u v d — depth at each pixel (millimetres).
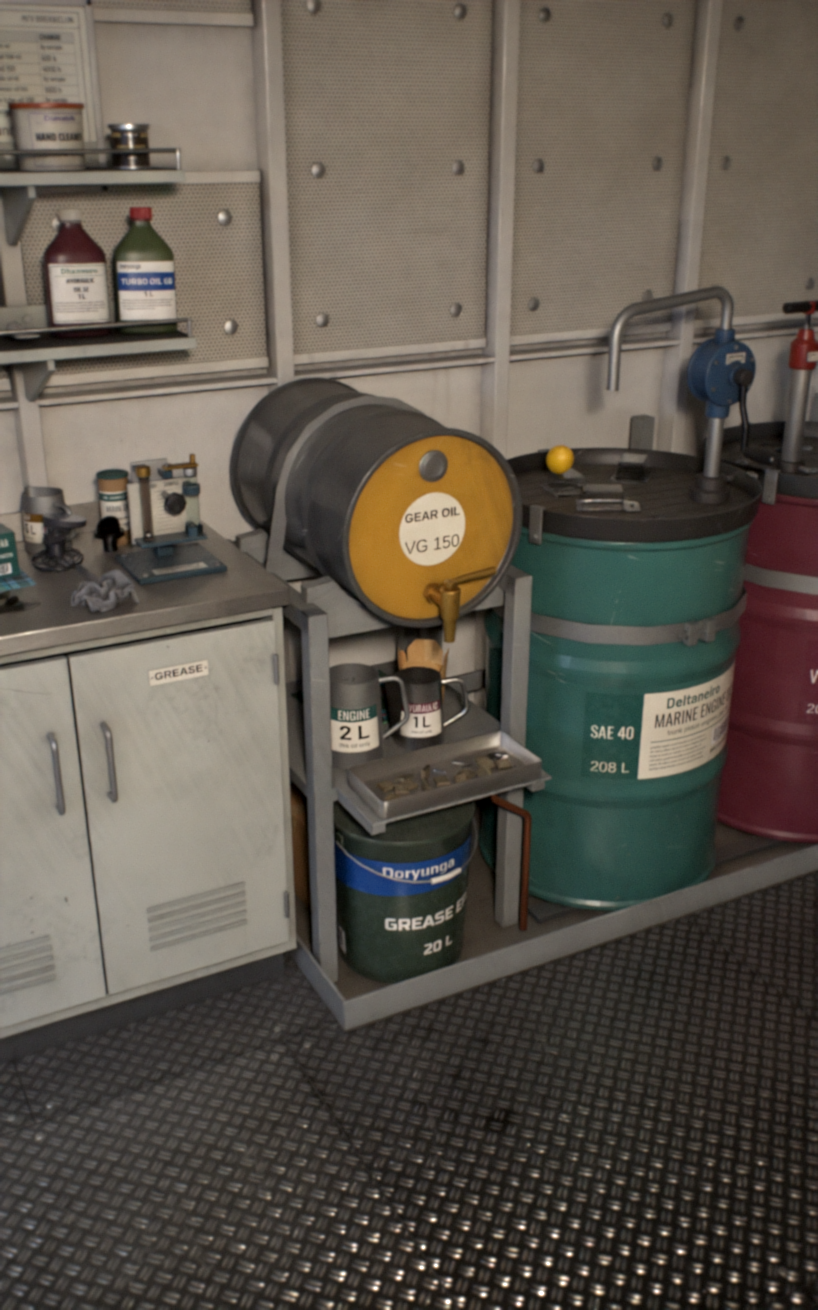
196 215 2536
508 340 2930
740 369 2592
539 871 2882
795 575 2880
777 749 3057
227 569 2367
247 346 2682
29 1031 2430
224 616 2267
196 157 2525
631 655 2611
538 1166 2184
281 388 2679
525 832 2676
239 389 2739
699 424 3378
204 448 2749
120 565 2389
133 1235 2050
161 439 2697
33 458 2515
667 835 2810
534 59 2758
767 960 2721
